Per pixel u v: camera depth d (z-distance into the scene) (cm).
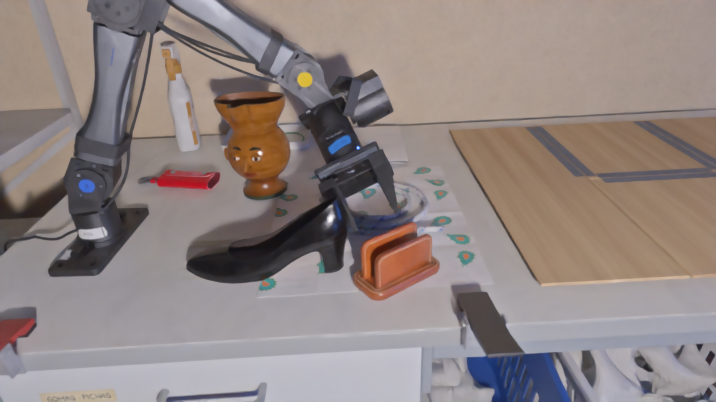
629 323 60.0
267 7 113.2
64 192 132.5
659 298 62.7
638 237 72.9
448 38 118.1
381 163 71.7
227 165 106.0
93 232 75.7
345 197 82.2
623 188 86.8
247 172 86.8
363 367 64.3
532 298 63.6
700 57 122.9
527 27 117.7
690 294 63.2
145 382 63.9
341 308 63.2
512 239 76.0
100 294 67.8
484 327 55.5
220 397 65.7
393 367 64.5
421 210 82.7
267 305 64.3
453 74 122.2
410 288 66.3
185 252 76.3
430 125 123.7
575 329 60.1
